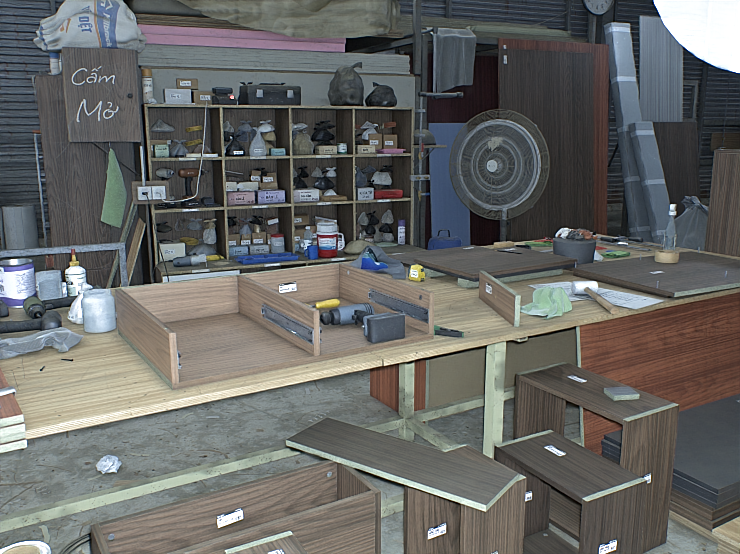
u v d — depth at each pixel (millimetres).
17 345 2068
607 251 3780
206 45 4991
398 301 2345
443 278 3134
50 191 4882
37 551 1500
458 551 2167
